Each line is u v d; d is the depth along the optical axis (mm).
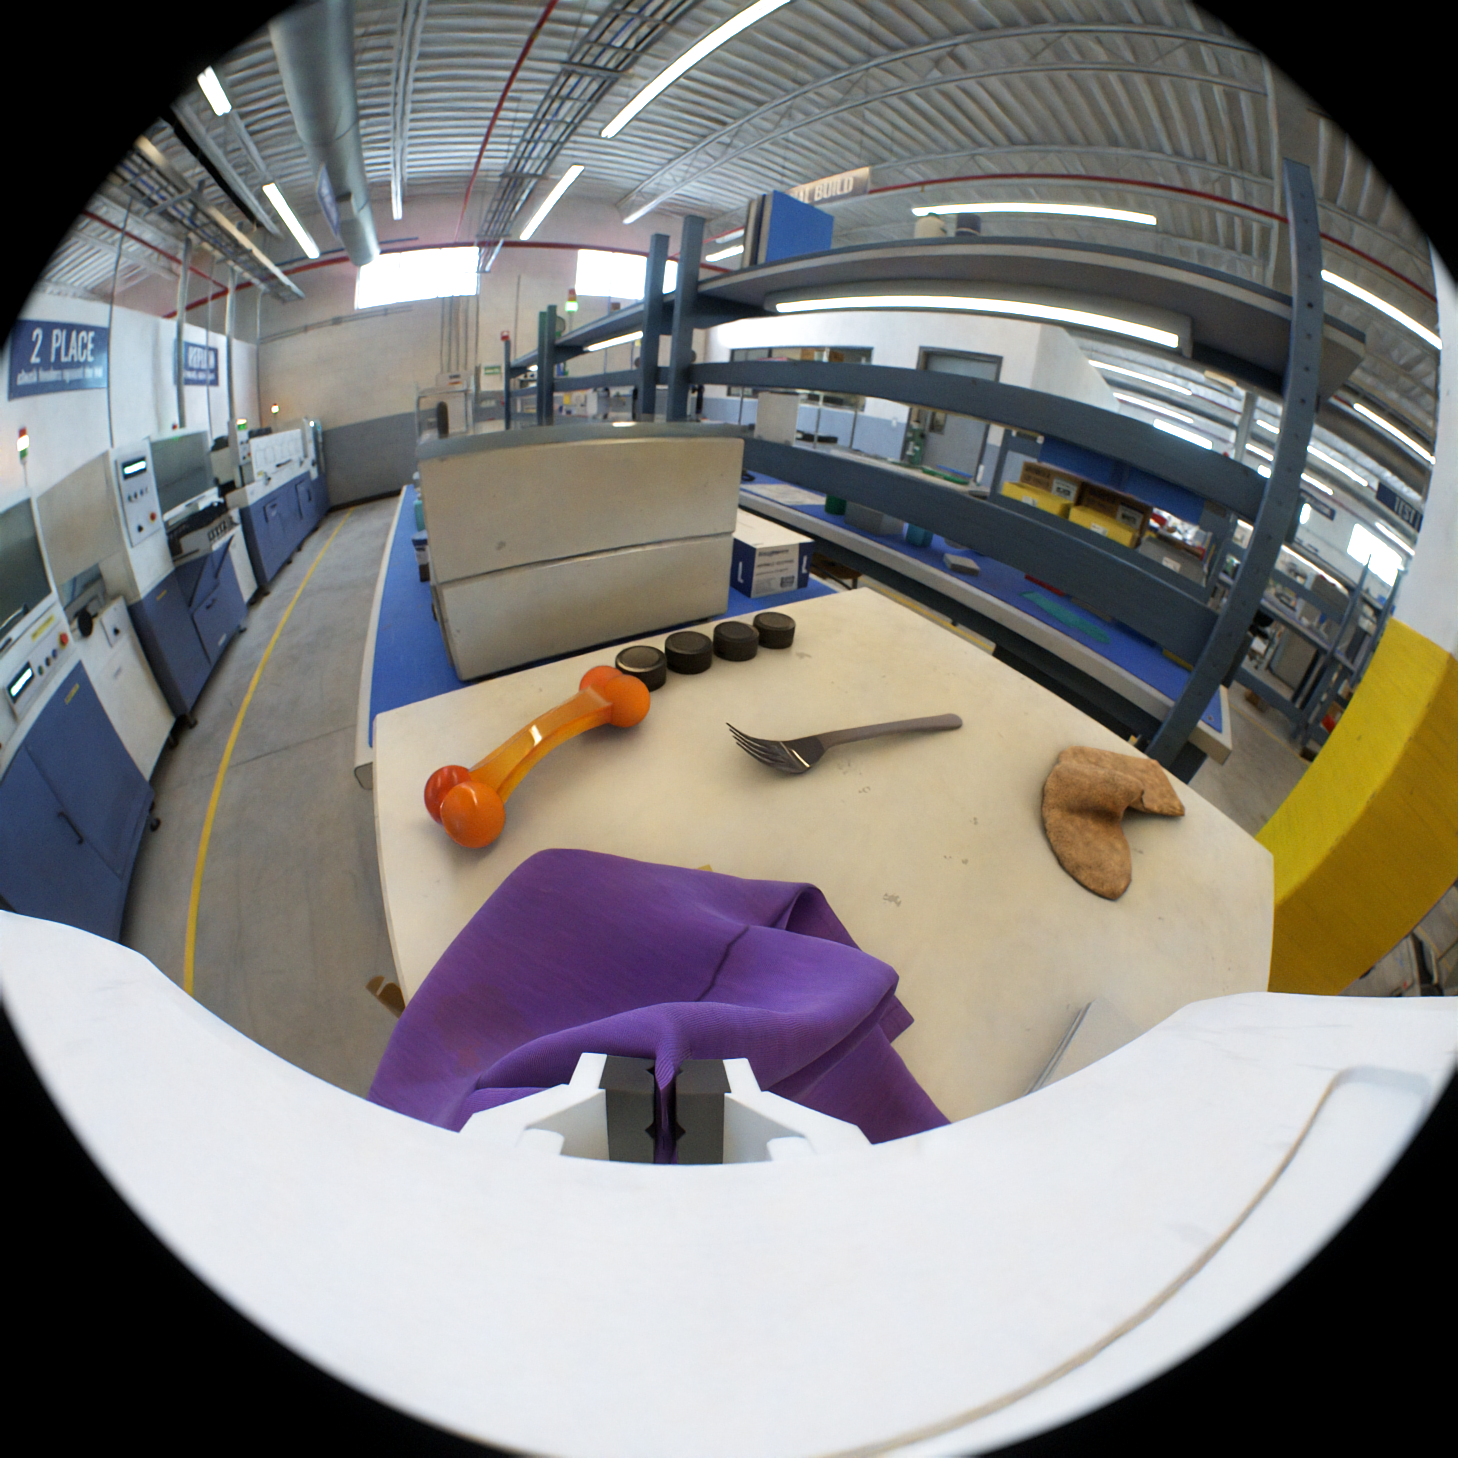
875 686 360
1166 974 147
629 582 512
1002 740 315
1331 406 1508
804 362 956
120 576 650
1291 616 2055
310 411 3650
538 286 4678
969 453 4095
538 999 128
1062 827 232
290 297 2511
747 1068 67
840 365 880
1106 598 601
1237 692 2683
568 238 4421
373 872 1000
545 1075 72
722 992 123
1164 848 223
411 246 2986
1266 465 5635
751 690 339
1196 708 465
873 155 2698
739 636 367
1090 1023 124
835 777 272
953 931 186
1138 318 447
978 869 218
